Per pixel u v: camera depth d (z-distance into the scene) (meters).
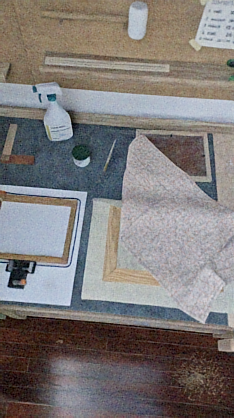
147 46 0.993
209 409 1.568
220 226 1.056
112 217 1.085
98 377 1.621
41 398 1.575
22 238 1.057
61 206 1.116
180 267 1.013
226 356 1.678
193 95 1.156
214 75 0.999
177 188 1.160
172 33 0.947
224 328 1.022
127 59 1.028
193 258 1.033
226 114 1.253
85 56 1.030
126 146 1.257
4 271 1.003
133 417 1.546
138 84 1.131
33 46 1.030
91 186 1.165
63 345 1.688
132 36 0.910
